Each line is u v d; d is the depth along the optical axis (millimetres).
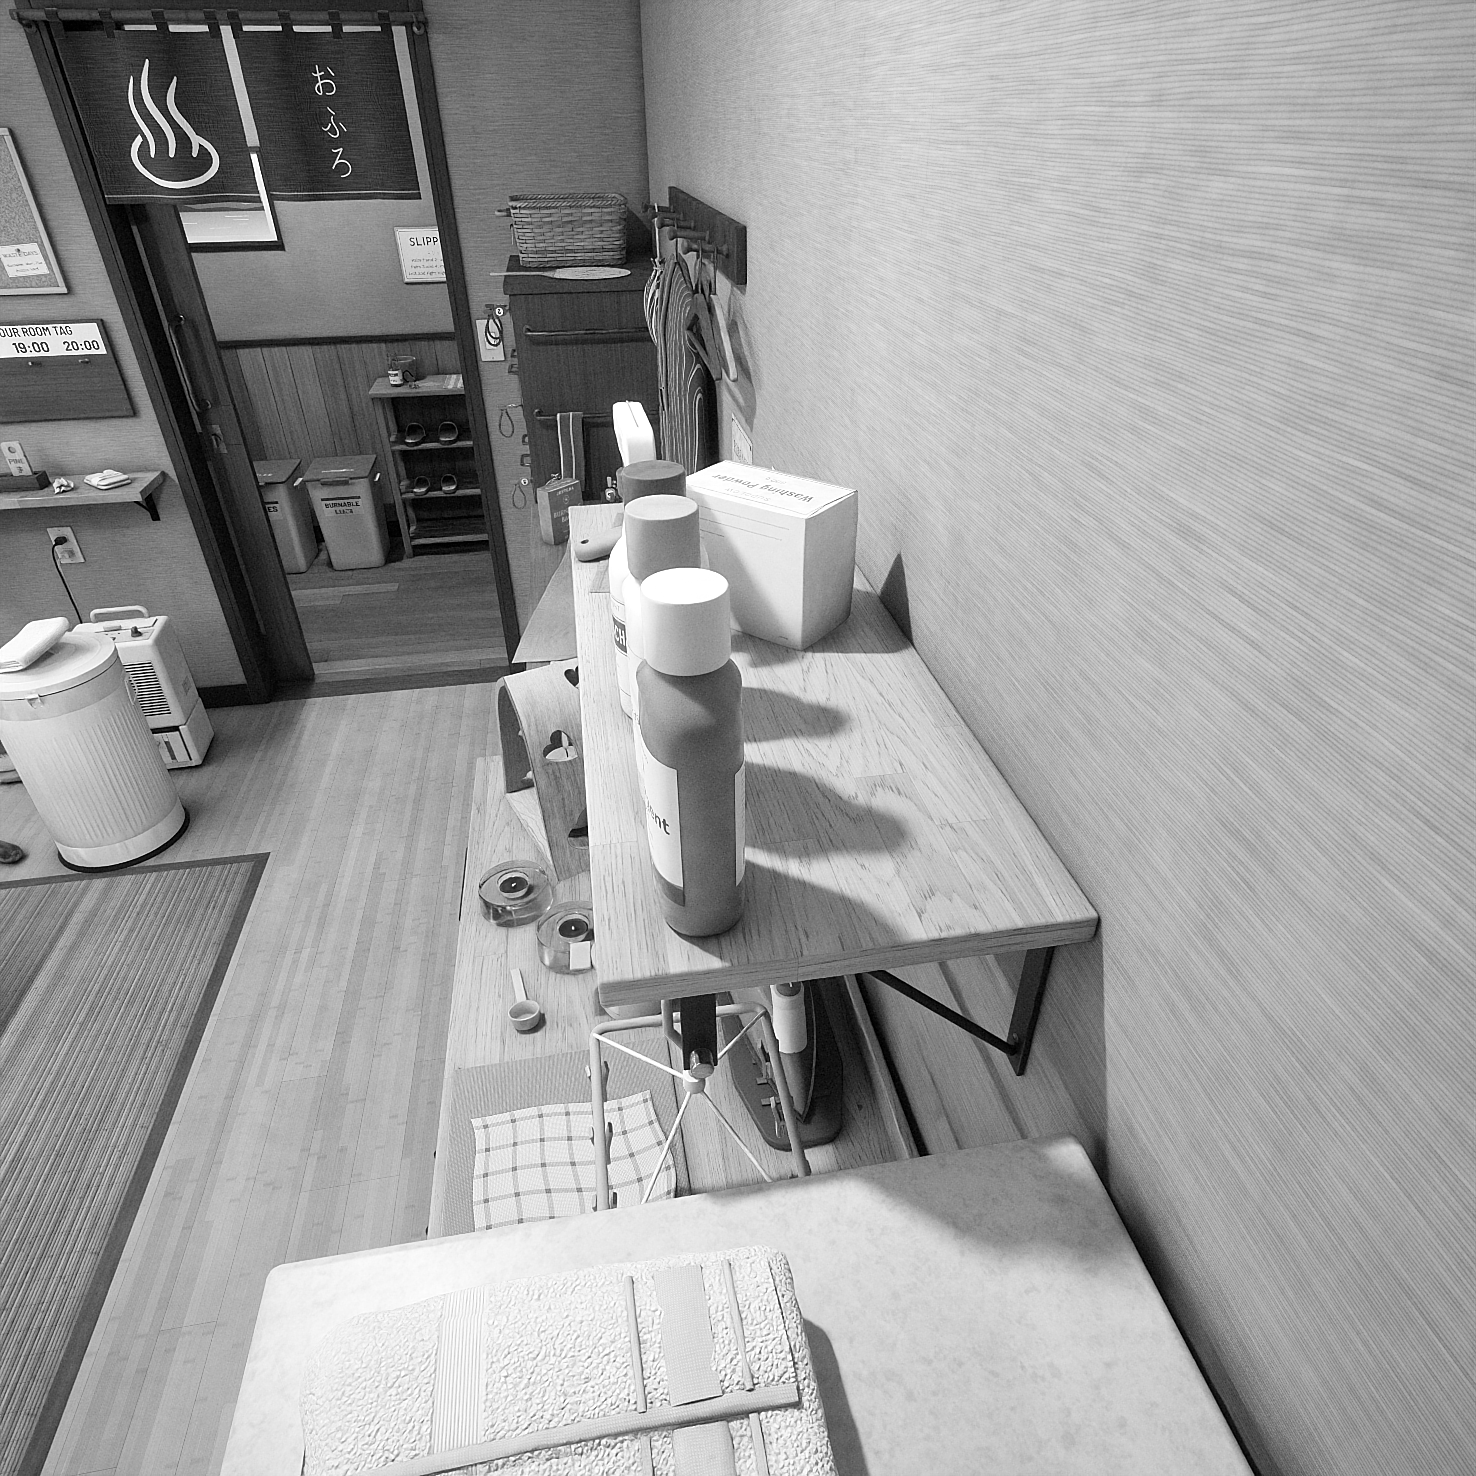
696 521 566
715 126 1593
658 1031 1154
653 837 535
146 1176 1913
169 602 3196
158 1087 2089
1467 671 312
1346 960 378
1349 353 347
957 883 592
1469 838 318
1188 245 429
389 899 2583
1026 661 635
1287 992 414
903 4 731
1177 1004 499
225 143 2514
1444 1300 347
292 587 4295
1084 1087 614
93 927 2501
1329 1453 417
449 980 2340
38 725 2424
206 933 2482
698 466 1872
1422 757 333
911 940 552
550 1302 453
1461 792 319
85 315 2709
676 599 460
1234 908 444
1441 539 317
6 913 2548
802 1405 423
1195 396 435
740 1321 443
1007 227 599
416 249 4128
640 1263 473
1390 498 335
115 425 2876
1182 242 433
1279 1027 422
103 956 2415
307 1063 2138
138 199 2556
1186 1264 516
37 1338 1661
